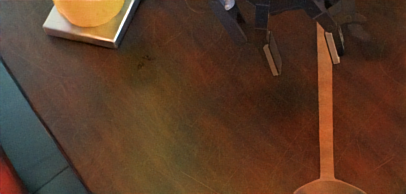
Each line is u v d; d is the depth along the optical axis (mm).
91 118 731
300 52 736
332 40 537
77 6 758
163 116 716
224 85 727
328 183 619
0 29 838
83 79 766
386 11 749
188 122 706
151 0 823
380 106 678
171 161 681
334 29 527
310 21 760
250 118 696
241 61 742
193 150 685
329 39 536
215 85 729
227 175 661
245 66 737
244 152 673
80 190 1530
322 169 643
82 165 697
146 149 695
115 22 787
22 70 790
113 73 764
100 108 737
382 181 629
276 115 693
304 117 685
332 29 525
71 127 728
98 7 765
